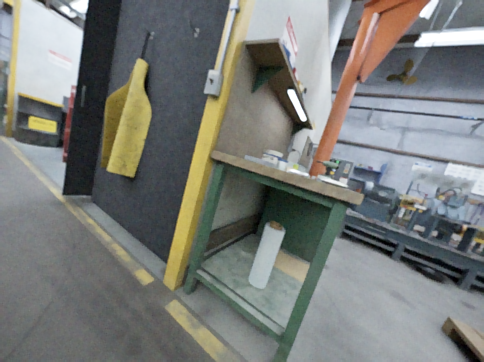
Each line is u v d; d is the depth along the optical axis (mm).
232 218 1410
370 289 1721
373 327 1231
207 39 1071
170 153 1234
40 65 3417
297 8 1211
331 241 676
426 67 4306
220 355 789
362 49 2009
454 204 2638
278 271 1255
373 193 3137
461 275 2503
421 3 1669
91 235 1322
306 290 720
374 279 1955
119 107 1377
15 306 748
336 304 1357
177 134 1199
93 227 1421
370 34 1982
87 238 1278
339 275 1815
